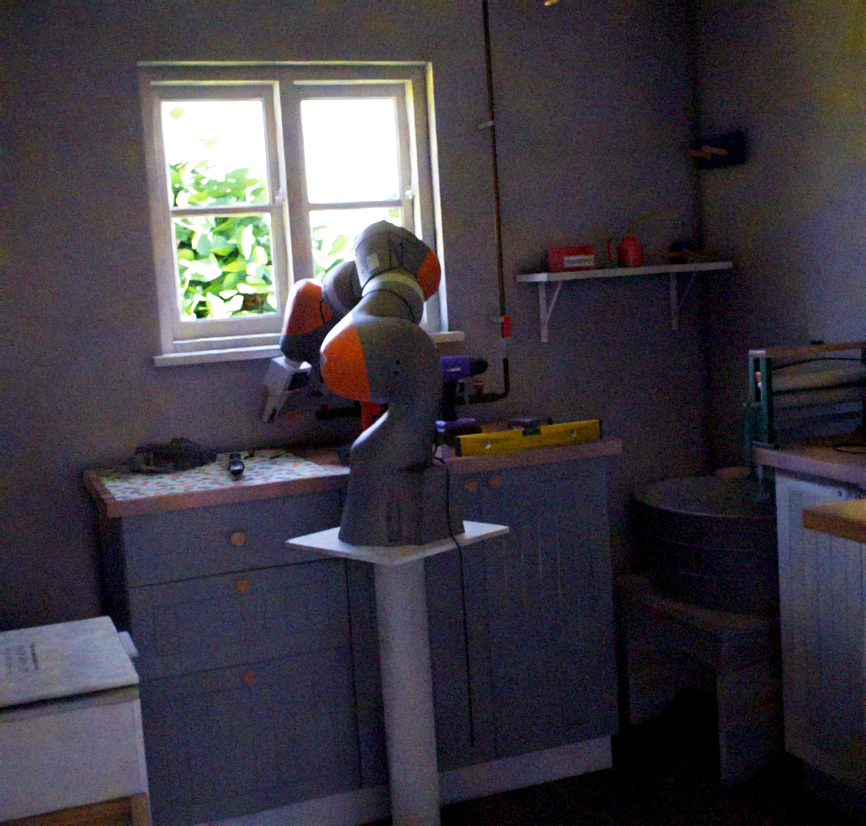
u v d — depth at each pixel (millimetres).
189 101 3330
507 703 3094
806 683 2933
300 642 2887
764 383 2933
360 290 2936
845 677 2796
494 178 3440
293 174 3389
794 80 3318
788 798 3034
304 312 3109
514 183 3562
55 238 3124
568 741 3166
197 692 2809
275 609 2858
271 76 3346
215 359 3244
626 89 3666
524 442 3061
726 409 3770
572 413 3690
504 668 3083
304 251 3418
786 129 3370
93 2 3110
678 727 3533
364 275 2736
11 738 1868
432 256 2852
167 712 2788
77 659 2052
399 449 2467
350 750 2954
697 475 3865
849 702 2793
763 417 2950
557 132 3597
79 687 1918
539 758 3200
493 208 3545
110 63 3137
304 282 3131
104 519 3061
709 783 3148
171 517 2755
